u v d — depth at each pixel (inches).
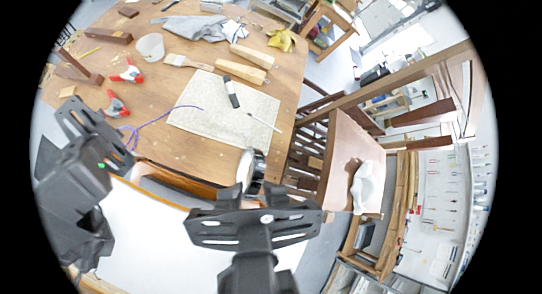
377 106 73.94
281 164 18.89
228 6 19.02
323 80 70.40
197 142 15.02
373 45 94.46
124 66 11.15
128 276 7.41
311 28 49.93
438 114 5.74
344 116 17.81
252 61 18.99
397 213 39.13
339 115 17.30
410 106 57.91
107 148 3.88
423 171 43.65
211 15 17.32
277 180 18.37
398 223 35.58
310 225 4.71
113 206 8.99
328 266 57.27
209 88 16.06
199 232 4.37
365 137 19.89
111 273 6.19
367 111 88.09
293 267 16.75
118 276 6.61
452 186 24.50
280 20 54.28
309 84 42.55
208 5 15.64
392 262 32.46
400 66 65.10
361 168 16.51
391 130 71.68
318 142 30.40
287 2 47.45
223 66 16.19
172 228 11.76
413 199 34.28
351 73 89.23
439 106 5.57
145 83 12.69
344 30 45.34
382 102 68.04
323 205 14.25
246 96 17.93
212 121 15.81
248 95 18.06
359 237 54.38
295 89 21.72
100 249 6.39
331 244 59.10
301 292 48.60
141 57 12.32
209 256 12.76
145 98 12.68
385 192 64.49
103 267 5.83
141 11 11.44
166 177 29.57
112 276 6.09
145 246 9.83
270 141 18.48
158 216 11.35
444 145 7.96
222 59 17.33
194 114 15.02
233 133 16.66
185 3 15.29
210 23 15.46
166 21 13.81
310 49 64.66
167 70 14.03
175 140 13.99
